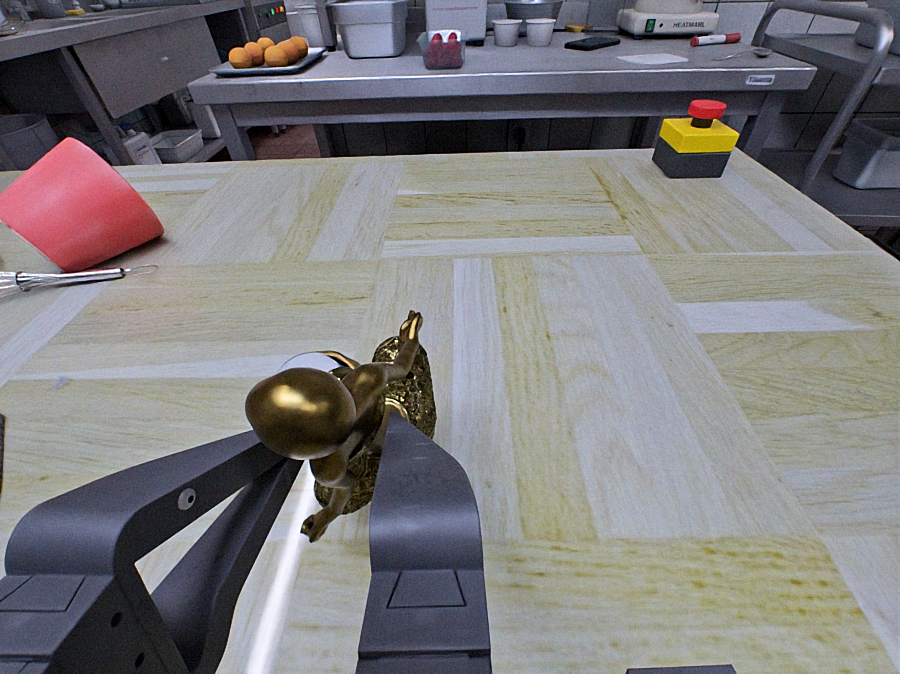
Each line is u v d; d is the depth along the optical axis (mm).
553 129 1387
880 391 258
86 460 240
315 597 184
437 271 373
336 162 585
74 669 57
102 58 1629
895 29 913
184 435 251
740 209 443
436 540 66
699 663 162
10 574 65
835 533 196
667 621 173
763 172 515
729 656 163
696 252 383
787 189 477
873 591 178
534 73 732
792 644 165
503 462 231
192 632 89
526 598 181
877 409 248
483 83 746
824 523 200
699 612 175
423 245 407
